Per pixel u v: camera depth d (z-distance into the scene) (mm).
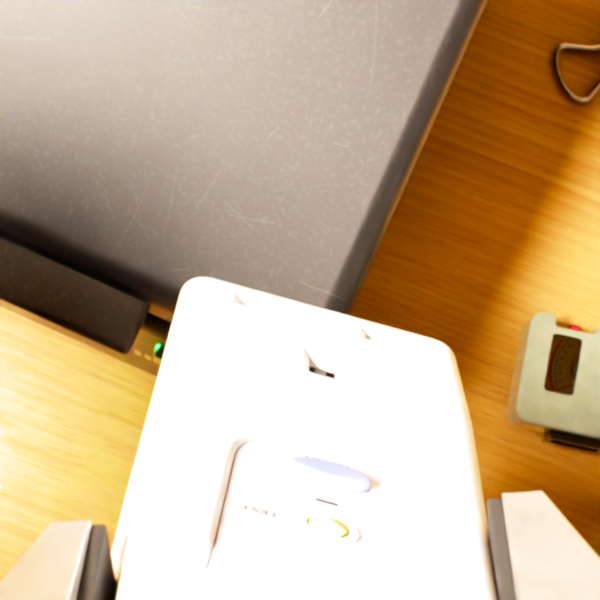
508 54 497
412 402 262
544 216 489
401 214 485
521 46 497
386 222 366
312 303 363
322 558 203
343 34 360
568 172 492
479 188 489
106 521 463
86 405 468
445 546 214
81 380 469
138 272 363
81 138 361
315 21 360
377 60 360
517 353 474
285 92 361
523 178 491
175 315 278
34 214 362
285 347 270
